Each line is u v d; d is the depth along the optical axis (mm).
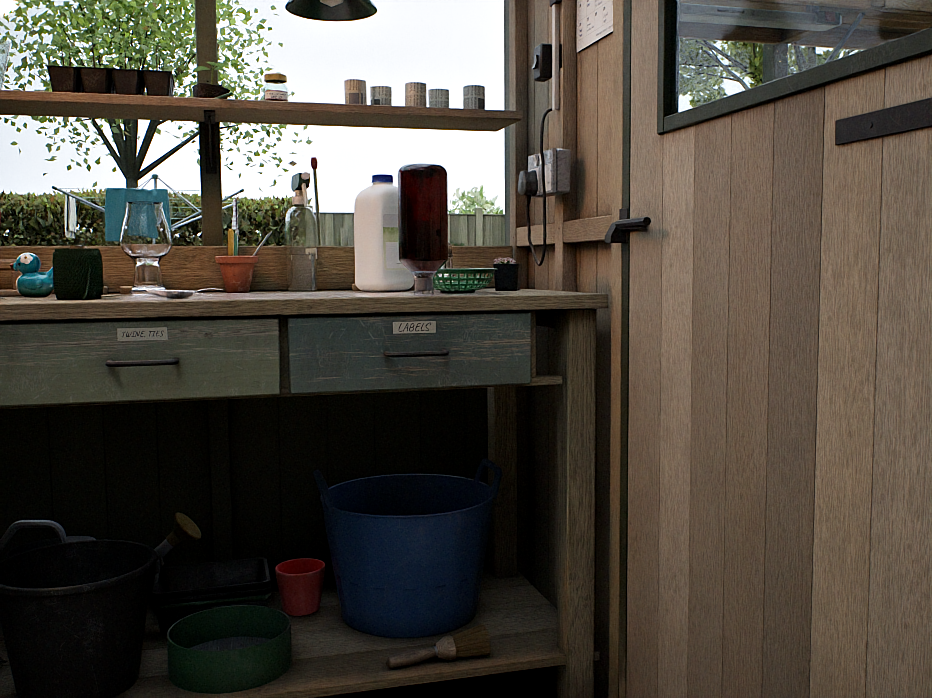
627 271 1603
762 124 1199
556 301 1642
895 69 965
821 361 1097
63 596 1496
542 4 2056
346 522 1804
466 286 1707
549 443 2101
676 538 1461
